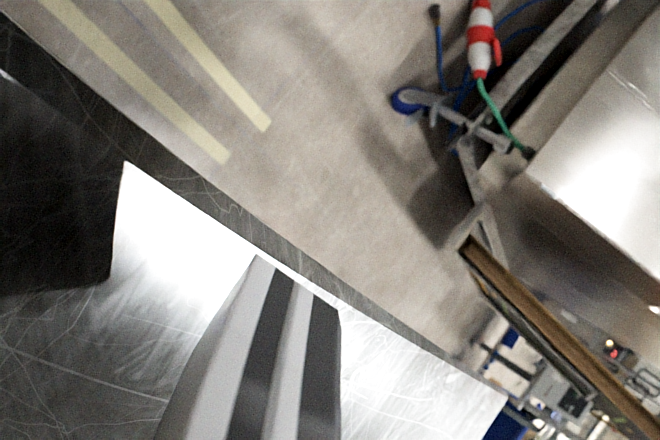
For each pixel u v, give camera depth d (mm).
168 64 712
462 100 1765
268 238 91
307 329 58
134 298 63
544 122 1667
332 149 1319
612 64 1445
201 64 780
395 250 2041
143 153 54
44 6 438
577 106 1420
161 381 77
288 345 52
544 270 2211
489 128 1487
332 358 57
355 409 177
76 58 538
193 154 892
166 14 644
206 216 70
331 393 52
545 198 1470
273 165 1143
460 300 3227
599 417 9946
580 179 1429
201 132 879
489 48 1398
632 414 1759
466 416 403
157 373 75
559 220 1564
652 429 1751
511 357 6425
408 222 2002
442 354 251
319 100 1153
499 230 2066
